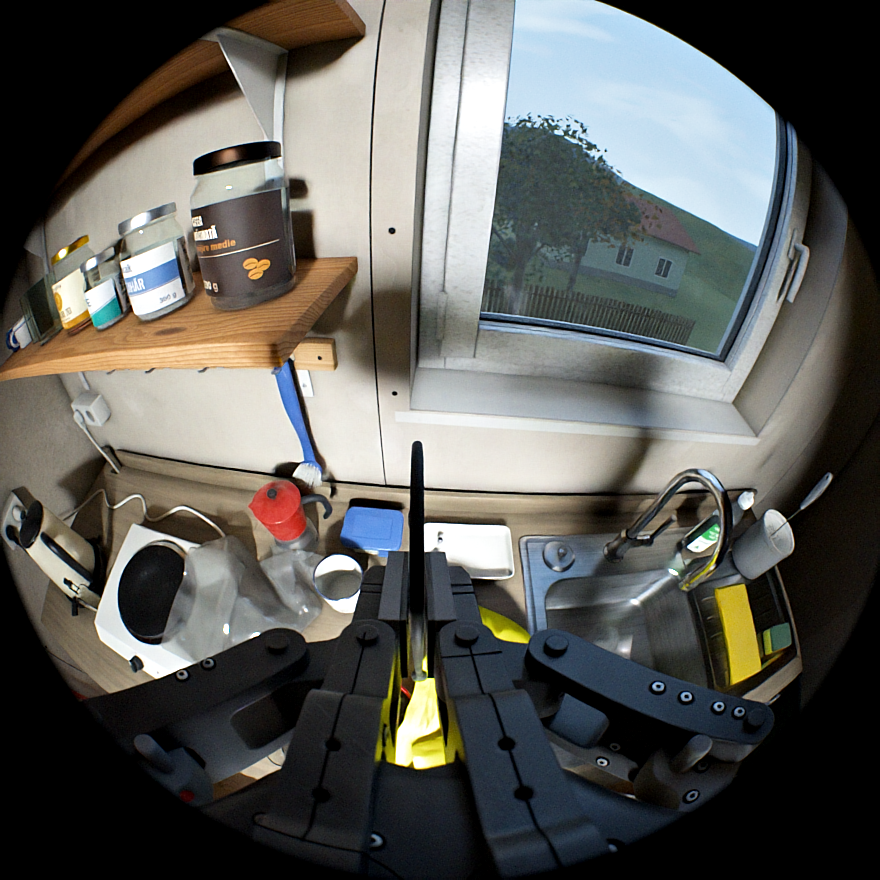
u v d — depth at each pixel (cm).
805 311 36.9
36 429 36.2
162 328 21.0
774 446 56.7
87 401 46.6
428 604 7.3
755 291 44.6
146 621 32.4
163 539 45.7
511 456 58.7
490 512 66.7
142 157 20.3
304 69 18.4
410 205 31.3
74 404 45.4
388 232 33.5
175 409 52.3
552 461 59.6
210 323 21.3
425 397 54.5
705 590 52.1
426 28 15.9
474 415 52.3
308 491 63.6
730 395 62.0
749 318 48.0
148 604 34.8
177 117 18.1
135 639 30.1
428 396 54.7
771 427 52.2
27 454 32.3
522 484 64.4
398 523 57.9
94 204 21.8
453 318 51.8
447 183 38.9
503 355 56.3
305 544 53.3
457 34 21.8
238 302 22.0
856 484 56.8
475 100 28.6
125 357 18.9
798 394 45.1
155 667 28.6
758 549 49.0
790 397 45.9
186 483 63.4
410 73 20.3
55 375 42.6
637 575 57.4
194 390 49.1
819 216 23.7
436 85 28.3
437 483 64.5
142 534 45.0
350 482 65.1
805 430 52.5
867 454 51.3
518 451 57.8
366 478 64.0
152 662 28.7
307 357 42.9
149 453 62.6
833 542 65.1
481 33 20.5
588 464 60.1
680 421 55.7
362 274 37.0
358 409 51.8
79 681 26.1
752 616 44.7
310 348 42.0
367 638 5.7
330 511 53.5
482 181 36.9
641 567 57.0
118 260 30.3
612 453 58.0
